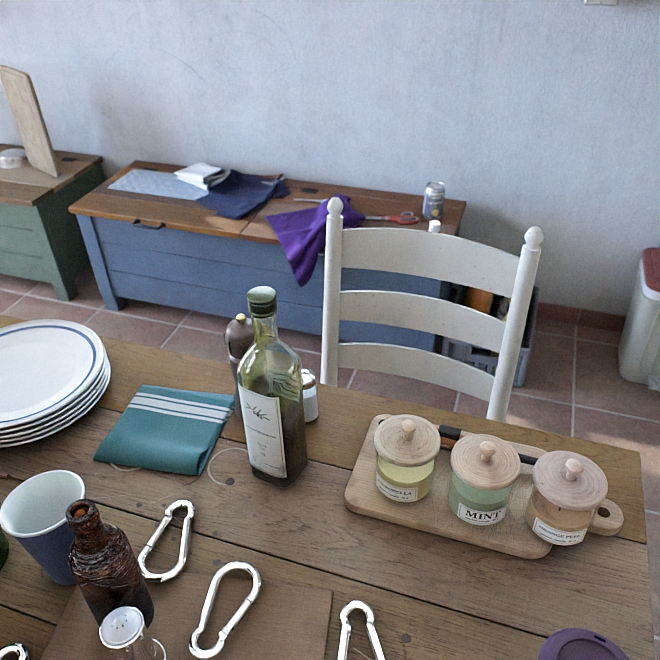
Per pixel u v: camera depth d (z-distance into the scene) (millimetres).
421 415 924
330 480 833
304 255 1928
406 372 1259
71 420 904
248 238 1988
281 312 2174
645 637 660
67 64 2351
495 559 736
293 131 2216
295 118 2184
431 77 1953
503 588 707
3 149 2600
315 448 878
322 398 957
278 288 2112
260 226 2021
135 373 1013
